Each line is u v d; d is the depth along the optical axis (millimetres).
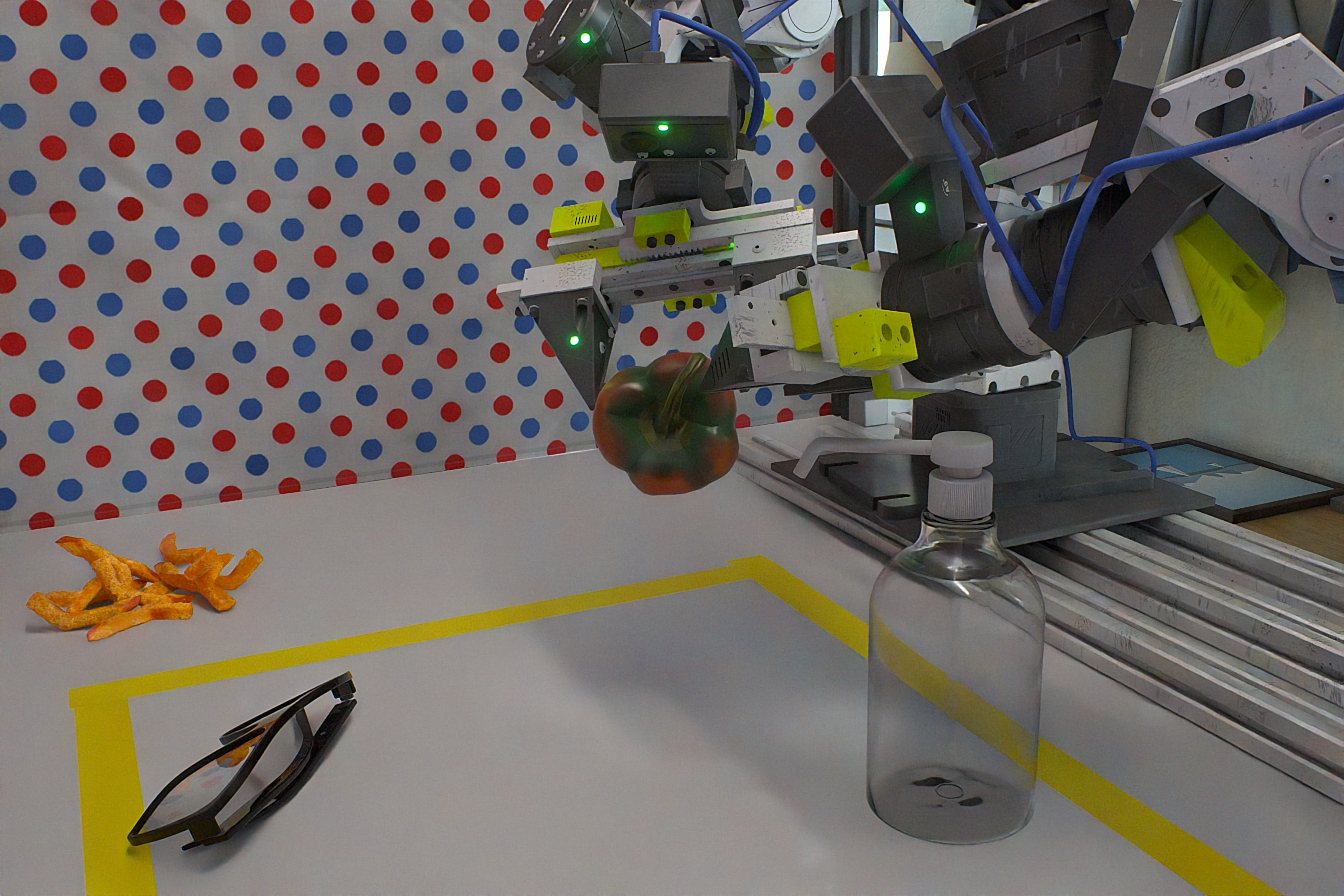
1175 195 490
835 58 1232
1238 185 485
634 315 1213
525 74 741
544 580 911
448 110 1100
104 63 987
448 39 1086
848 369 586
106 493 1060
